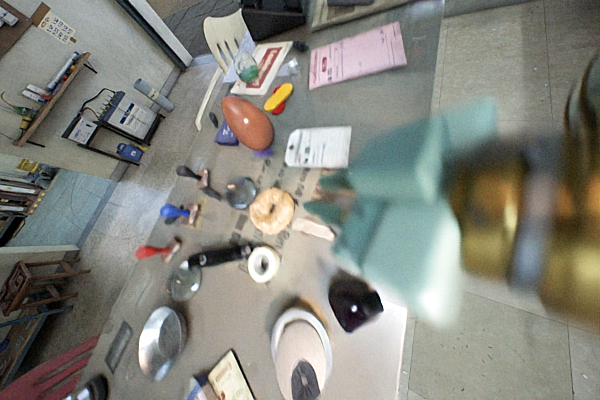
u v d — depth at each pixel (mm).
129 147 2056
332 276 222
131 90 2109
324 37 382
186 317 277
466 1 1160
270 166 316
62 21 1559
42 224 2579
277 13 404
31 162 2829
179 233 343
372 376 178
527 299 695
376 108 278
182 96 2323
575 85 154
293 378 170
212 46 788
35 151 1571
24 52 1424
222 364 229
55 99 1493
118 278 1597
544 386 616
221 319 255
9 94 1403
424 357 744
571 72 887
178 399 240
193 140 1894
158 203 1750
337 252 74
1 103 1380
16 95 1431
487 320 714
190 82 2374
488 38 1099
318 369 167
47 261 1718
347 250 70
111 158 2069
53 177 3061
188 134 1968
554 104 869
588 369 596
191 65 2541
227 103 223
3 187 2619
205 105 863
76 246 2029
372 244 63
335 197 254
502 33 1077
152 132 2292
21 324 1580
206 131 424
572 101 148
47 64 1535
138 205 1863
